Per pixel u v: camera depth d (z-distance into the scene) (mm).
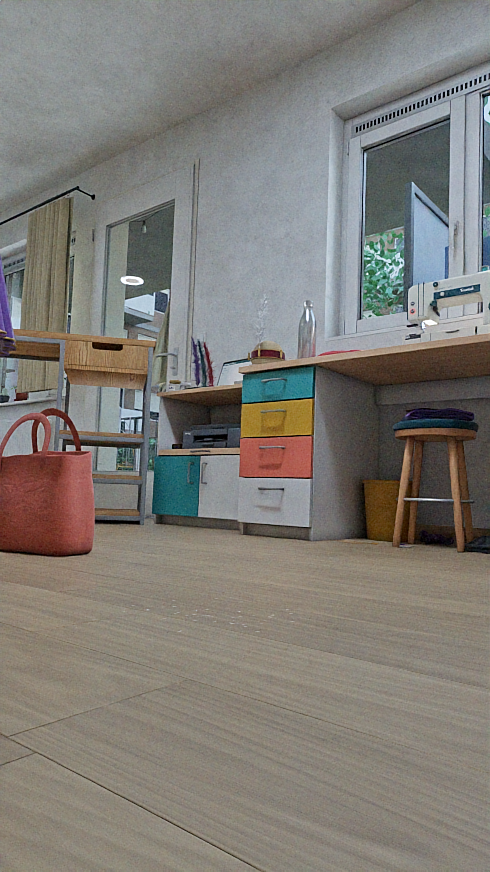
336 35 3306
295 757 431
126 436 3198
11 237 5411
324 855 317
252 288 3585
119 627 810
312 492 2476
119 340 3234
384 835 338
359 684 602
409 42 3086
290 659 683
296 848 322
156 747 439
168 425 3395
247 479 2668
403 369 2543
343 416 2684
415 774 413
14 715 492
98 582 1189
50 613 886
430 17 3027
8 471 1712
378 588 1240
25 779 387
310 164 3403
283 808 362
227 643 744
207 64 3556
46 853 311
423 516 2800
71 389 4634
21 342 3281
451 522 2717
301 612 956
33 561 1487
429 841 334
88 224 4694
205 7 3151
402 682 615
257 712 515
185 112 4004
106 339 3220
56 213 4659
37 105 3999
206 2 3119
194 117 4044
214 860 309
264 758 427
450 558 1943
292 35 3315
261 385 2669
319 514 2504
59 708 510
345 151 3432
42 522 1618
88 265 4645
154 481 3308
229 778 396
